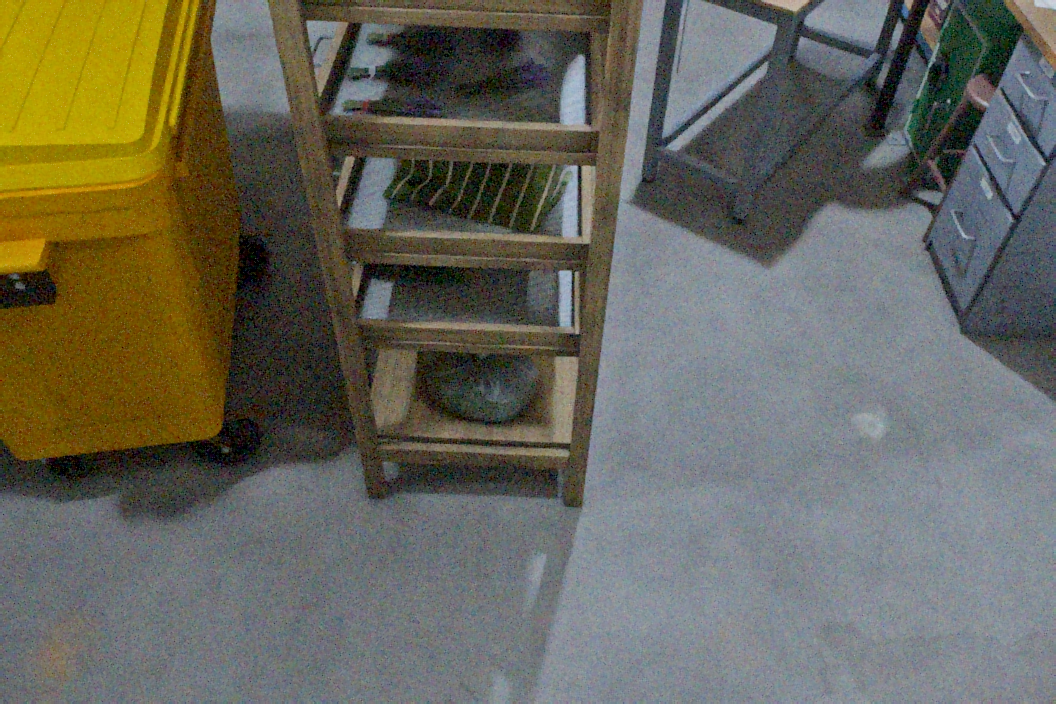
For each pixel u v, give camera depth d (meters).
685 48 3.527
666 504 2.027
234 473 2.057
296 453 2.101
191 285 1.660
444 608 1.836
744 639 1.805
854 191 2.886
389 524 1.972
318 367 2.293
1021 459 2.142
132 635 1.778
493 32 1.558
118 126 1.362
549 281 1.788
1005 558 1.951
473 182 1.611
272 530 1.954
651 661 1.768
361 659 1.756
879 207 2.830
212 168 1.995
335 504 2.005
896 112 3.231
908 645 1.804
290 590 1.855
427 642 1.783
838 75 3.408
